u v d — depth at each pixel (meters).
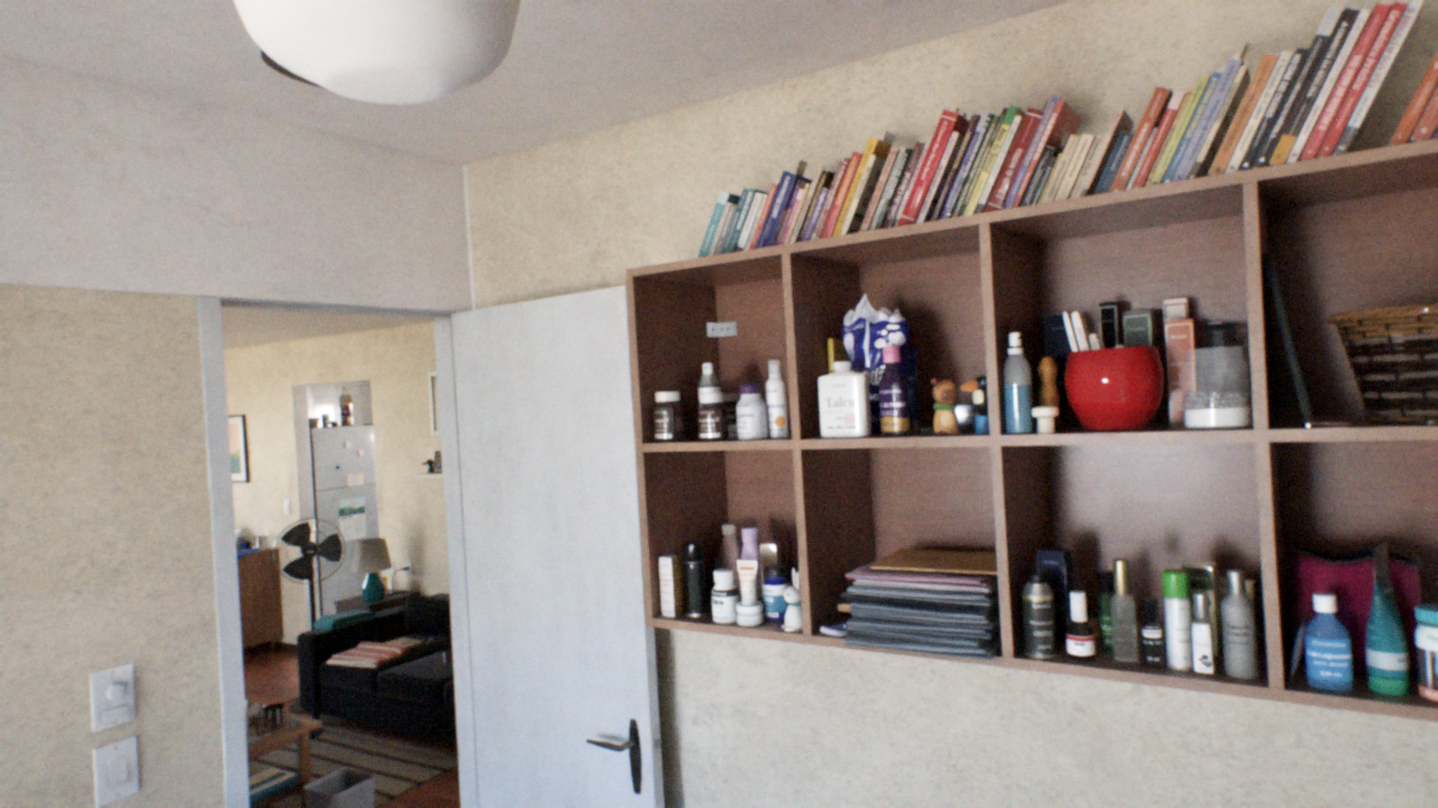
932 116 1.940
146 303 1.975
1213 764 1.709
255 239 2.170
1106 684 1.801
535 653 2.499
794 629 1.804
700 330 2.184
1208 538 1.691
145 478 1.959
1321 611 1.348
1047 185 1.615
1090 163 1.575
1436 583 1.521
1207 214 1.613
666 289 2.073
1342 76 1.311
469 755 2.739
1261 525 1.361
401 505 6.475
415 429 6.362
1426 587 1.528
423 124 2.306
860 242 1.682
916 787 2.023
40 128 1.823
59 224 1.840
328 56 0.608
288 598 7.250
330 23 0.584
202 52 1.801
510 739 2.580
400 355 6.415
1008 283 1.642
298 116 2.201
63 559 1.831
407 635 5.962
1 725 1.742
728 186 2.220
